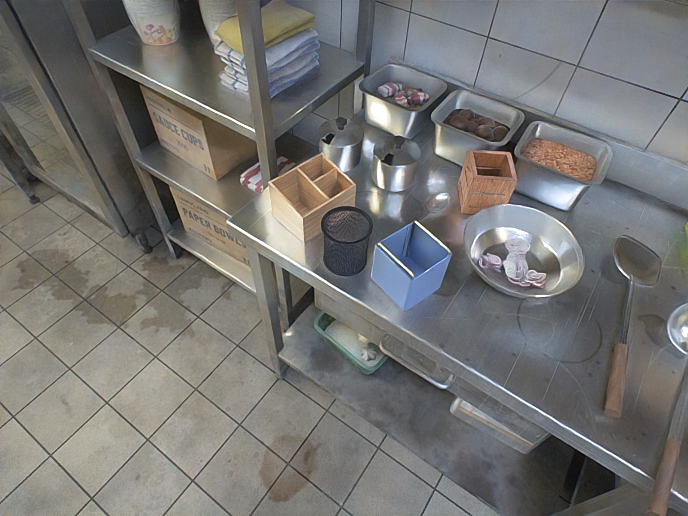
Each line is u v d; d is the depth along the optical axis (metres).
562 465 1.185
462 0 0.971
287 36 0.971
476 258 0.837
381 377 1.324
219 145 1.295
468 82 1.085
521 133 1.057
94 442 1.371
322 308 0.951
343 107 1.377
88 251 1.835
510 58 0.990
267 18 0.971
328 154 0.955
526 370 0.708
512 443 1.197
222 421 1.423
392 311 0.769
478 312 0.773
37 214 1.954
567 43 0.906
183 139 1.333
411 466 1.357
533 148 0.961
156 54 1.131
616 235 0.898
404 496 1.305
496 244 0.871
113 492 1.288
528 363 0.716
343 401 1.279
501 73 1.023
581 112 0.975
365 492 1.309
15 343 1.569
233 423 1.421
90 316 1.646
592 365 0.717
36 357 1.538
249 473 1.331
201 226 1.598
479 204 0.895
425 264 0.805
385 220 0.904
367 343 1.315
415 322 0.757
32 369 1.511
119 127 1.330
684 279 0.833
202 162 1.350
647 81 0.867
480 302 0.786
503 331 0.751
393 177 0.920
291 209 0.816
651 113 0.898
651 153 0.924
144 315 1.655
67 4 1.057
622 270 0.821
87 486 1.295
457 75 1.090
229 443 1.382
